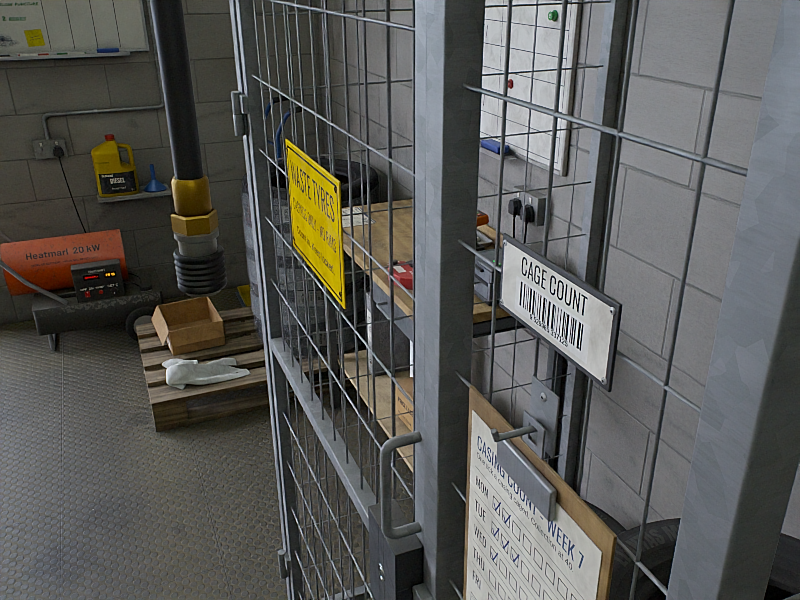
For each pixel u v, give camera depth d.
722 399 0.412
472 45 0.662
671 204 1.790
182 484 2.873
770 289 0.369
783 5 0.337
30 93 3.760
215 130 4.172
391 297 0.950
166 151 4.115
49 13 3.647
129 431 3.198
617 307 0.507
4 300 4.097
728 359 0.403
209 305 3.782
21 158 3.857
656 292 1.893
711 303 1.724
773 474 0.414
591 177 1.998
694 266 1.754
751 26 1.499
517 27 2.262
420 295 0.815
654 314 1.915
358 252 2.566
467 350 0.795
